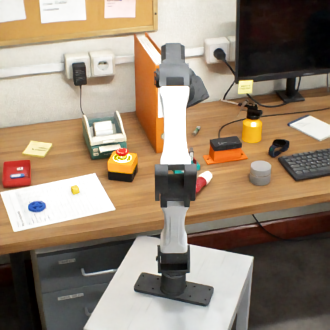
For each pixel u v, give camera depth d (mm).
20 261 2087
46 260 2112
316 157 2332
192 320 1799
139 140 2464
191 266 1973
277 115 2612
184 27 2550
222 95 2739
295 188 2216
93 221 2077
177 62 1678
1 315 2804
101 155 2354
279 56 2489
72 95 2579
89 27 2446
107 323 1791
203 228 3064
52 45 2460
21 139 2473
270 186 2226
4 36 2386
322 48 2517
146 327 1779
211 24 2571
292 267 3040
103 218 2089
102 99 2618
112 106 2644
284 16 2423
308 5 2426
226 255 2012
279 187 2221
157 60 2276
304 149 2411
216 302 1853
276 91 2758
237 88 2740
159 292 1871
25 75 2492
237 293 1881
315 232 3225
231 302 1853
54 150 2411
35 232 2034
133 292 1886
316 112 2631
